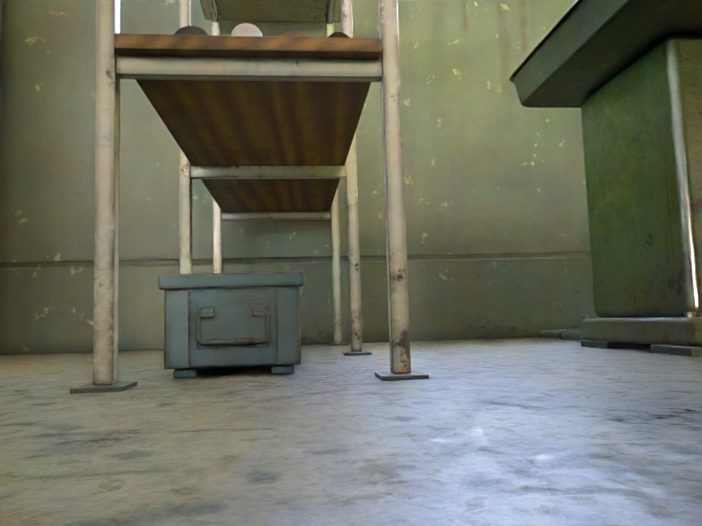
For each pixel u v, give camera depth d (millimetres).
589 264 2154
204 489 288
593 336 1370
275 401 599
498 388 653
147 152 2046
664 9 1037
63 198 2005
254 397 636
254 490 283
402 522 233
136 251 2010
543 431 406
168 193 2039
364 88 940
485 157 2157
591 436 386
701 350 1037
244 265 2039
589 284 2147
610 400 542
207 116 1046
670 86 1115
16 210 1987
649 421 433
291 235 2064
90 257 1995
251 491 282
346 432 422
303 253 2062
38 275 1974
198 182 2052
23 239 1980
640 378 715
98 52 797
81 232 2000
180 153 1369
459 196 2134
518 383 696
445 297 2094
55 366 1275
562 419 450
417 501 259
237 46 797
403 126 2140
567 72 1290
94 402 637
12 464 356
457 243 2116
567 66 1259
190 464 340
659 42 1162
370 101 2137
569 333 1786
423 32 2181
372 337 2056
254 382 797
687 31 1121
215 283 897
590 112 1406
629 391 600
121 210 2019
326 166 1400
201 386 766
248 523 237
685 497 255
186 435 430
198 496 276
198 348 895
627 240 1261
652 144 1169
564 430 408
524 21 2222
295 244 2062
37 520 250
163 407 581
